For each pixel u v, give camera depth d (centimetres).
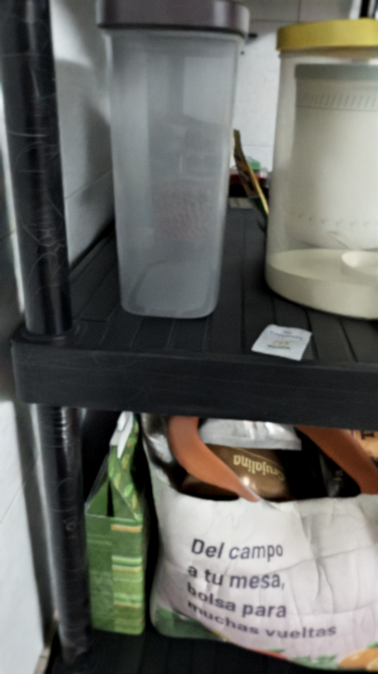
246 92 118.9
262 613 54.1
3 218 45.5
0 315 46.2
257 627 54.9
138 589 62.9
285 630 54.5
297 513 58.9
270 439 61.3
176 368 41.8
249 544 54.5
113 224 86.7
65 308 42.8
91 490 61.8
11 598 53.5
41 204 38.4
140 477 61.9
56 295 41.7
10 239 47.2
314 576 55.4
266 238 74.4
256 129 122.0
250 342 44.1
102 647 64.9
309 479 69.0
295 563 56.3
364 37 39.3
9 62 34.5
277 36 47.1
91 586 63.6
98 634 66.6
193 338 44.4
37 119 36.0
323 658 57.7
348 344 44.7
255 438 61.6
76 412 47.9
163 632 65.6
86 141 68.3
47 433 47.1
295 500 62.6
